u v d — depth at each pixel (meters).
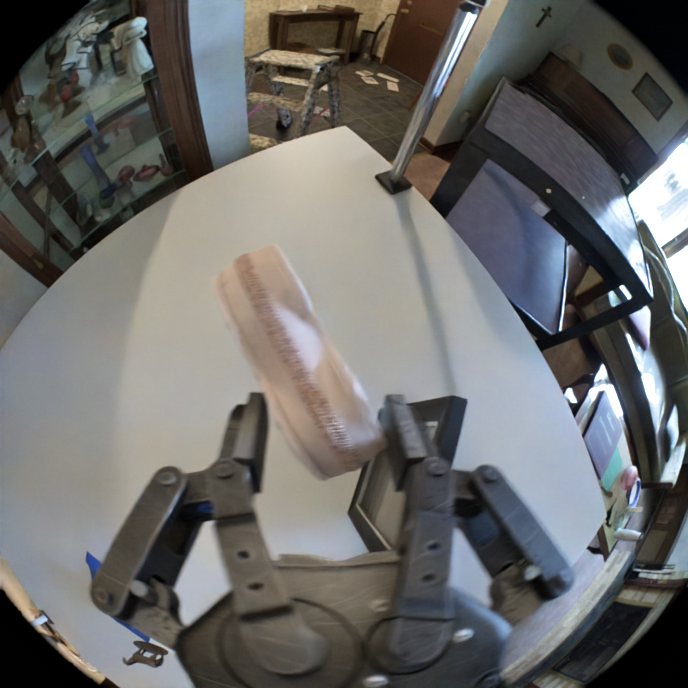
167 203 0.478
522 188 0.921
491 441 0.447
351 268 0.492
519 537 0.059
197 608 0.290
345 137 0.592
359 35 1.966
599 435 0.946
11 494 0.226
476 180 0.870
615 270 0.410
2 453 0.251
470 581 0.369
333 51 1.941
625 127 0.753
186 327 0.424
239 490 0.073
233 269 0.108
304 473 0.395
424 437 0.105
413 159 1.769
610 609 0.693
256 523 0.060
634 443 1.288
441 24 1.375
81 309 0.395
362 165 0.568
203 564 0.324
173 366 0.405
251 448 0.089
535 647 0.827
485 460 0.437
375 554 0.061
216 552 0.336
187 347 0.416
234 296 0.101
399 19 1.594
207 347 0.421
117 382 0.380
